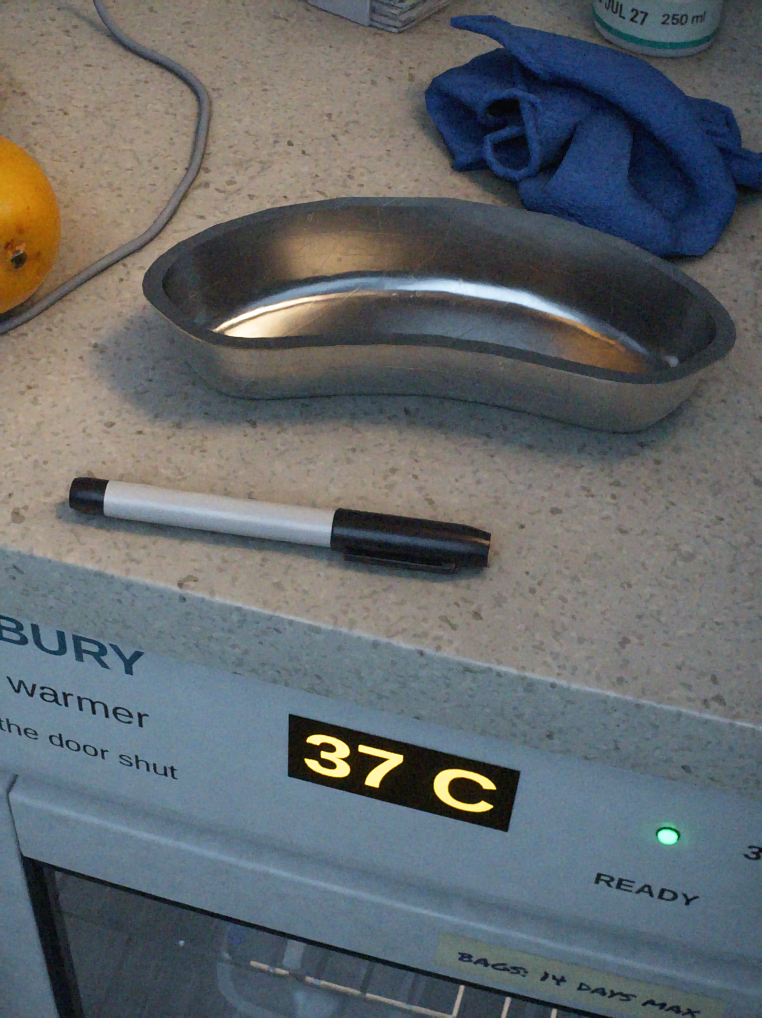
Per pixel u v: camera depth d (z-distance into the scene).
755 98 0.710
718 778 0.485
